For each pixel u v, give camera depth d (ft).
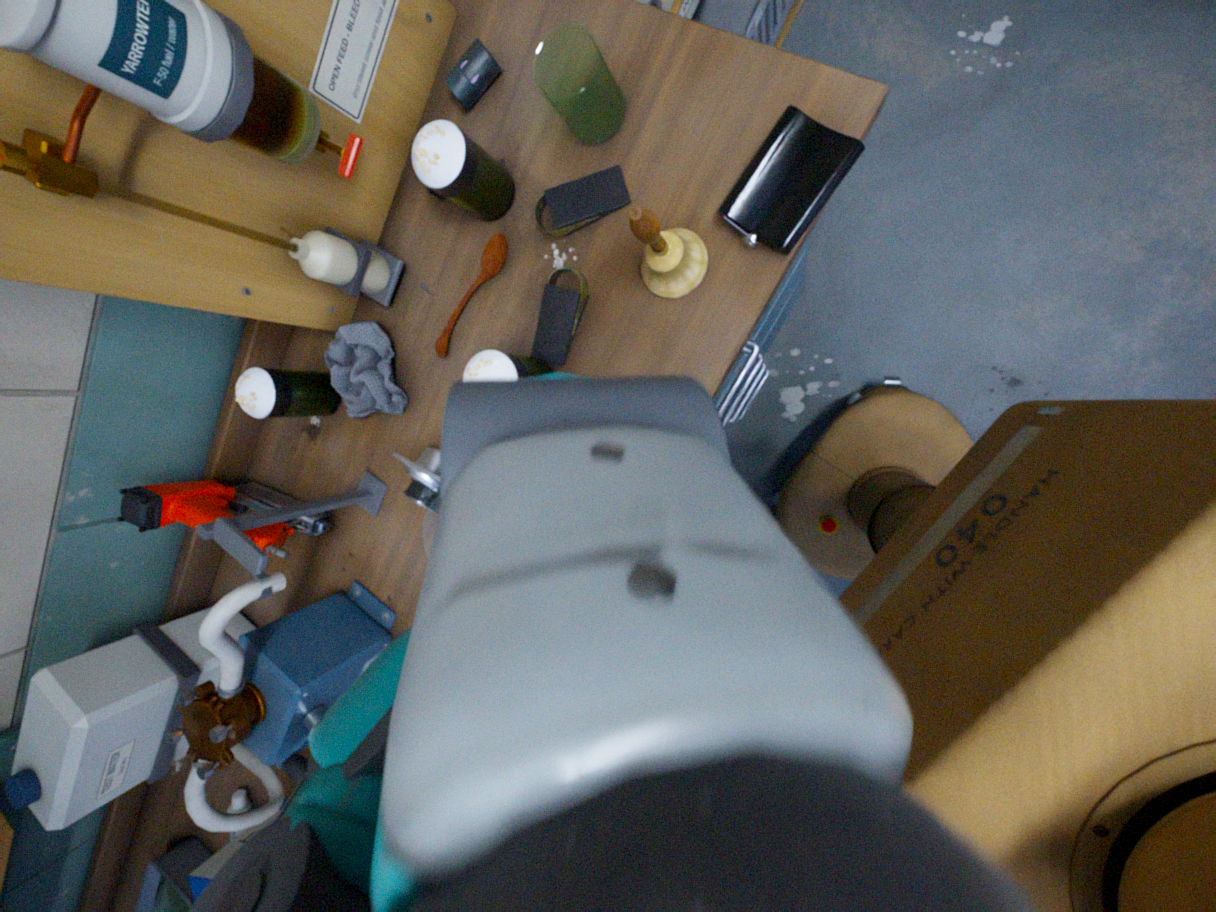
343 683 2.306
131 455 2.319
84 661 2.300
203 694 1.951
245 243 1.848
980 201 3.894
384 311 2.368
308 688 2.065
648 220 1.403
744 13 3.977
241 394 2.147
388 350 2.285
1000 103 3.793
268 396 2.159
